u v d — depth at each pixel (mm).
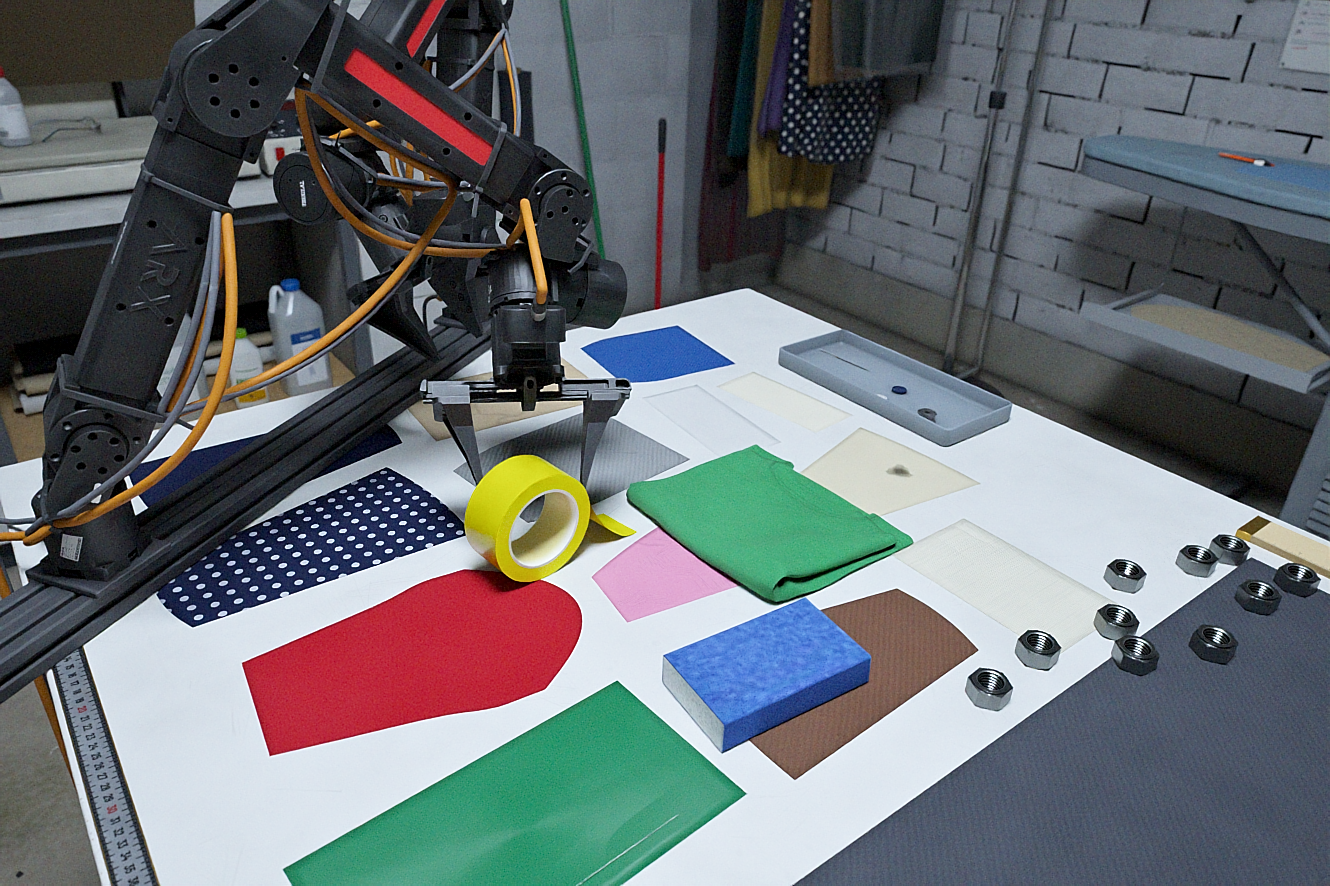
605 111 3318
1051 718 652
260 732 622
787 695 630
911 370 1143
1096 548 838
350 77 648
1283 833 575
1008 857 553
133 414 658
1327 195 1951
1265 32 2436
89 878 1525
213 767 596
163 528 769
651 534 836
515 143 729
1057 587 785
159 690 653
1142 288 2871
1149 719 654
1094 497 914
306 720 632
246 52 595
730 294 1383
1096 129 2851
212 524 788
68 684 654
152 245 629
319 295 2728
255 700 646
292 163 824
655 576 782
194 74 586
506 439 980
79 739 611
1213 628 719
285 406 1030
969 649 713
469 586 763
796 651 667
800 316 1313
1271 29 2423
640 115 3411
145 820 560
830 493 900
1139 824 577
